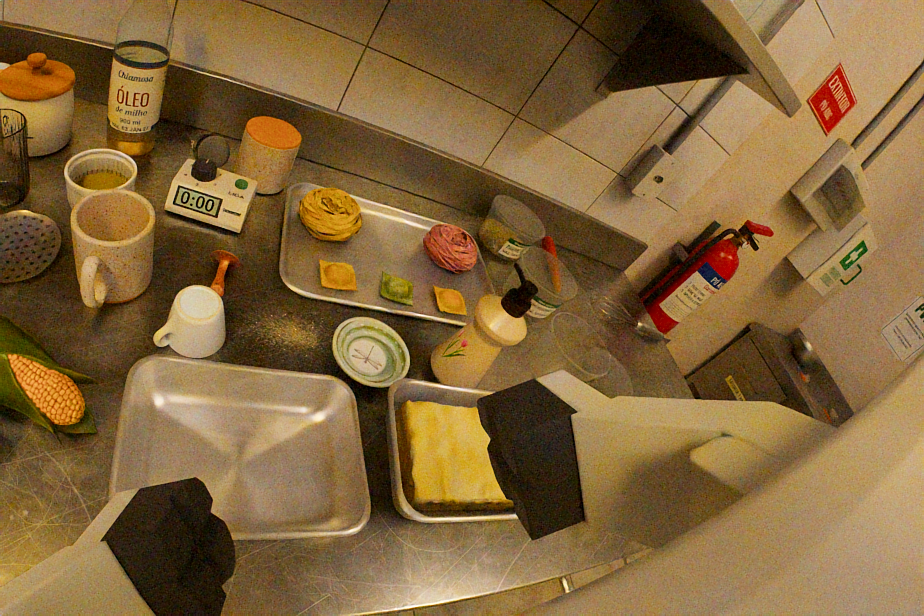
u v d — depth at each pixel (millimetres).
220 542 57
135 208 371
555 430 52
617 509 50
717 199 1039
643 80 648
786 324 1835
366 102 674
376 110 689
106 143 482
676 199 999
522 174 858
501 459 64
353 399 401
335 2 537
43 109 364
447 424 449
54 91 362
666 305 1160
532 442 52
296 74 608
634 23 638
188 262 450
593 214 986
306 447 392
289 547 322
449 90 688
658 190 902
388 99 679
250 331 442
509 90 708
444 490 393
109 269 333
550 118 767
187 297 370
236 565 288
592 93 738
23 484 225
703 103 788
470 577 384
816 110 842
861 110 860
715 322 1597
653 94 758
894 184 1150
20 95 329
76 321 331
